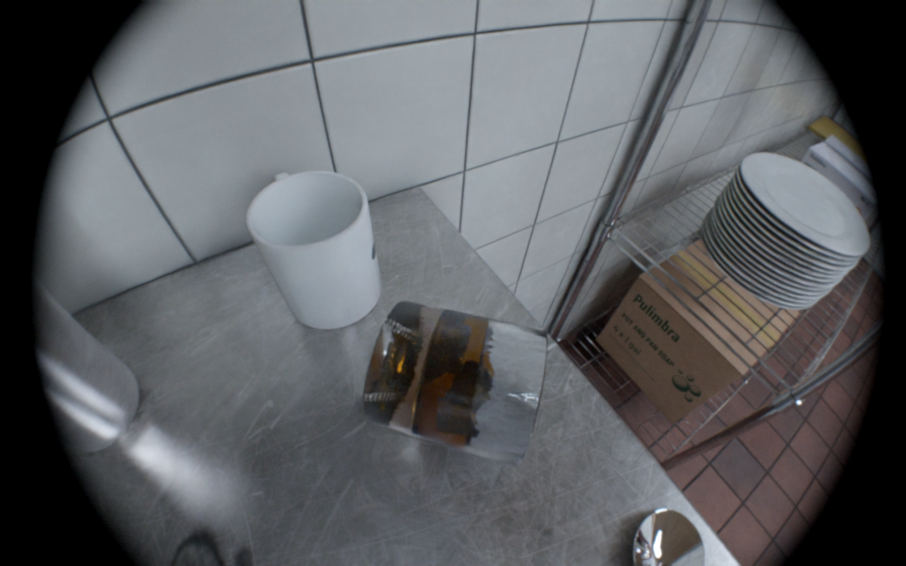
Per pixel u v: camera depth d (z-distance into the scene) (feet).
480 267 1.144
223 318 0.979
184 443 0.769
